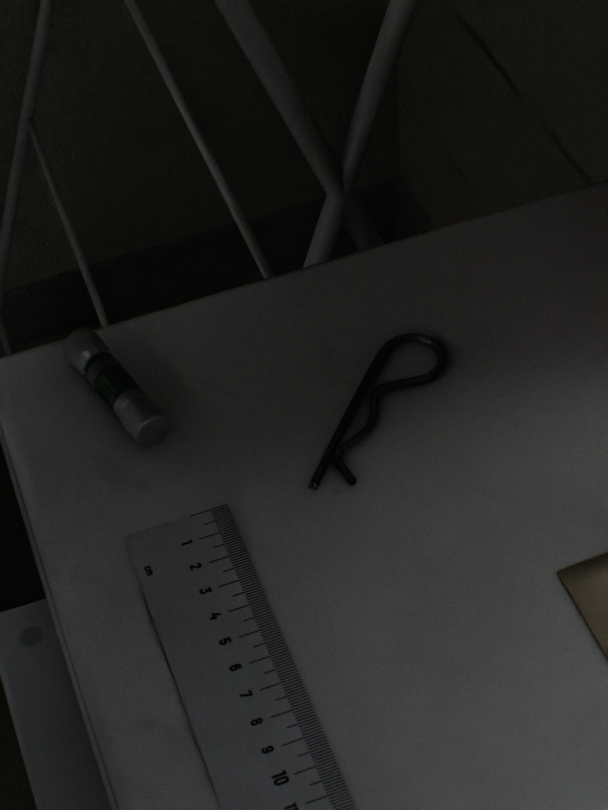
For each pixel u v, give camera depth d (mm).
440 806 418
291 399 524
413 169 1738
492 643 453
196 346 544
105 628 466
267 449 510
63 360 544
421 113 1648
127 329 552
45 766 527
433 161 1658
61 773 525
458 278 559
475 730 434
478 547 477
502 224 578
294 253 1811
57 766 527
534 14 1270
